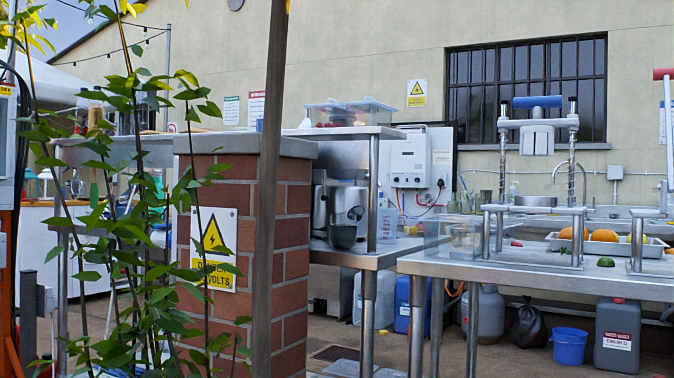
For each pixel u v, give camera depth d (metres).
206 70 5.309
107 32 6.145
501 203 1.319
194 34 5.405
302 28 4.715
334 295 3.921
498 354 3.233
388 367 2.964
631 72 3.380
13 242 2.000
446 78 4.100
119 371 2.085
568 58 3.667
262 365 0.668
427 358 3.136
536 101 1.270
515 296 3.734
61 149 2.021
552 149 1.252
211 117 5.264
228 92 5.153
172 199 0.791
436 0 4.075
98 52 6.227
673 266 1.184
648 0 3.328
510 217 3.211
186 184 0.893
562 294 3.584
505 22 3.803
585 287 1.062
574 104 1.235
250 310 1.167
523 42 3.804
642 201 3.341
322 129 1.391
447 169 3.946
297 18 4.745
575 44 3.643
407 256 1.313
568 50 3.667
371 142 1.332
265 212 0.667
